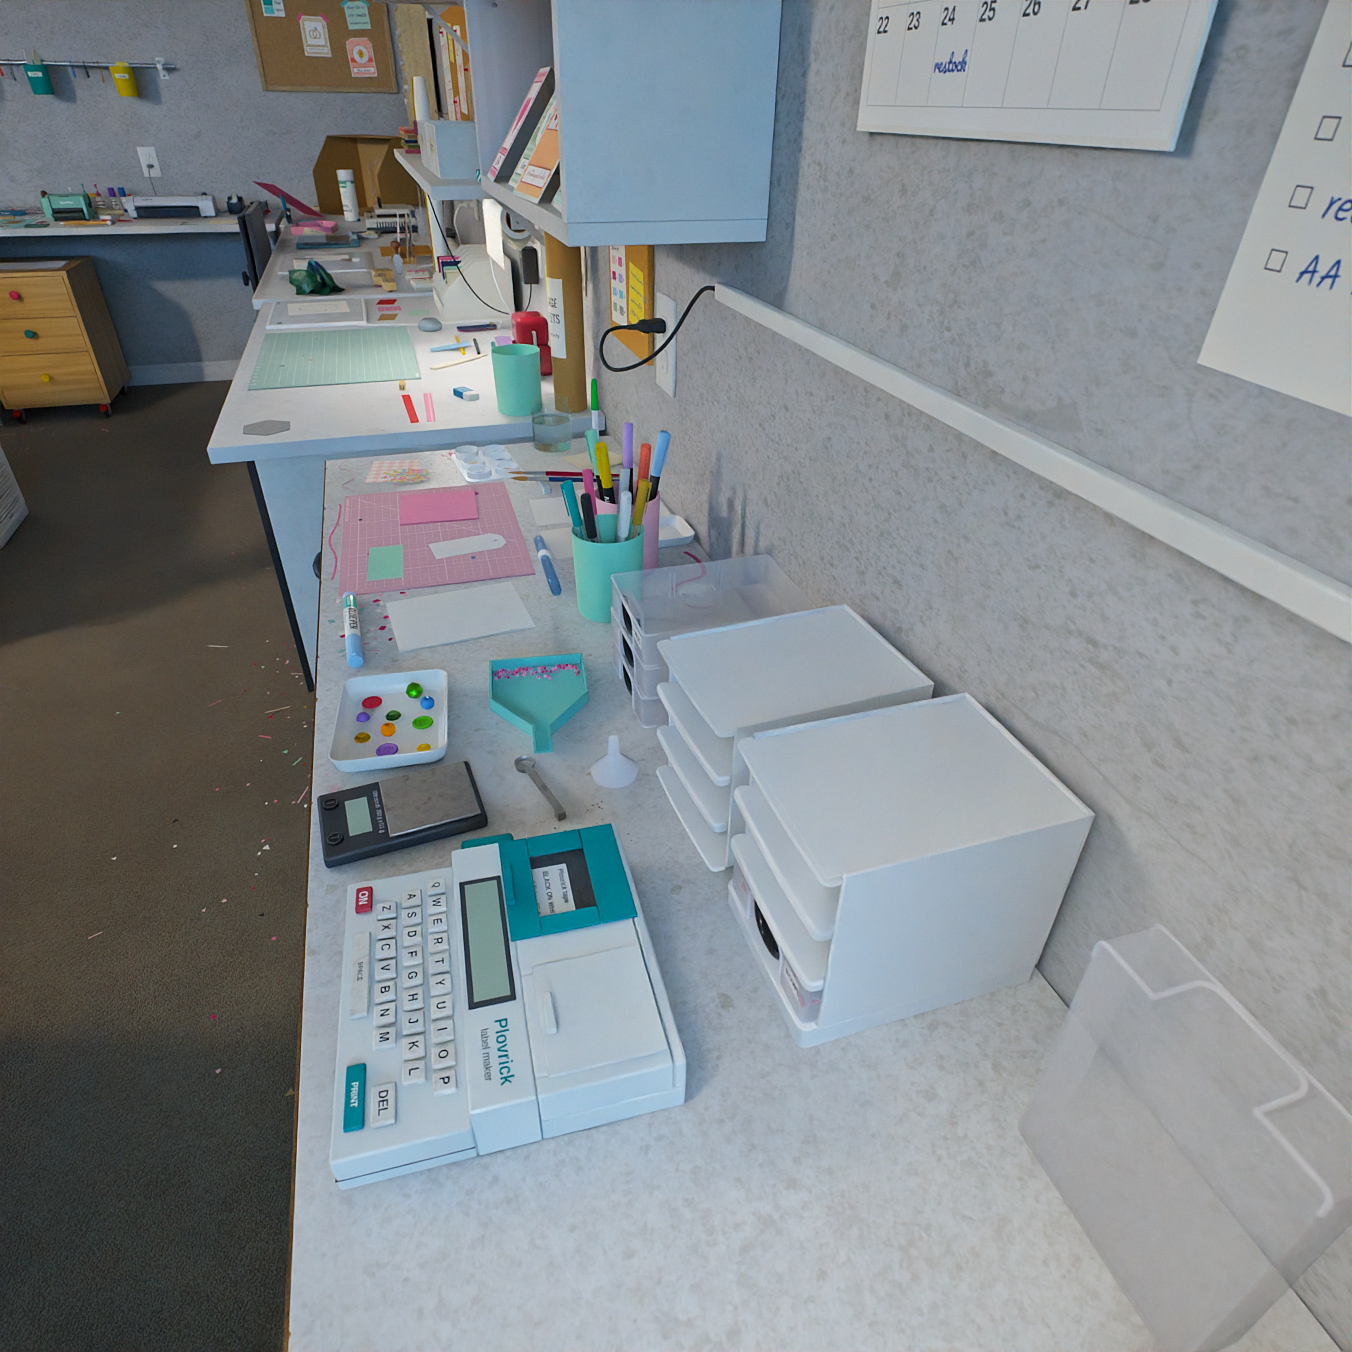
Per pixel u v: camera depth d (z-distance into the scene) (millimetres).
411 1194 435
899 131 540
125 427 3693
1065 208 435
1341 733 343
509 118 1109
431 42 3102
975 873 460
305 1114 468
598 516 917
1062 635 486
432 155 1387
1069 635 481
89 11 3485
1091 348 433
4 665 2151
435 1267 408
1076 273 434
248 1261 1060
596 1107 453
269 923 1493
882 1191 439
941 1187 441
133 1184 1133
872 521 667
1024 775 496
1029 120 436
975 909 480
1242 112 341
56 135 3654
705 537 1057
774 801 475
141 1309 1017
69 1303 1021
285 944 1457
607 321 1343
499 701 787
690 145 703
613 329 1043
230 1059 1282
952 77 486
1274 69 327
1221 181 354
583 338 1414
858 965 473
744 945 566
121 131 3712
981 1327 391
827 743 518
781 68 689
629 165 697
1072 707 487
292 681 2111
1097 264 421
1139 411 411
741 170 725
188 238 3985
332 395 1525
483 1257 411
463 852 572
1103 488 425
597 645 876
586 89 660
